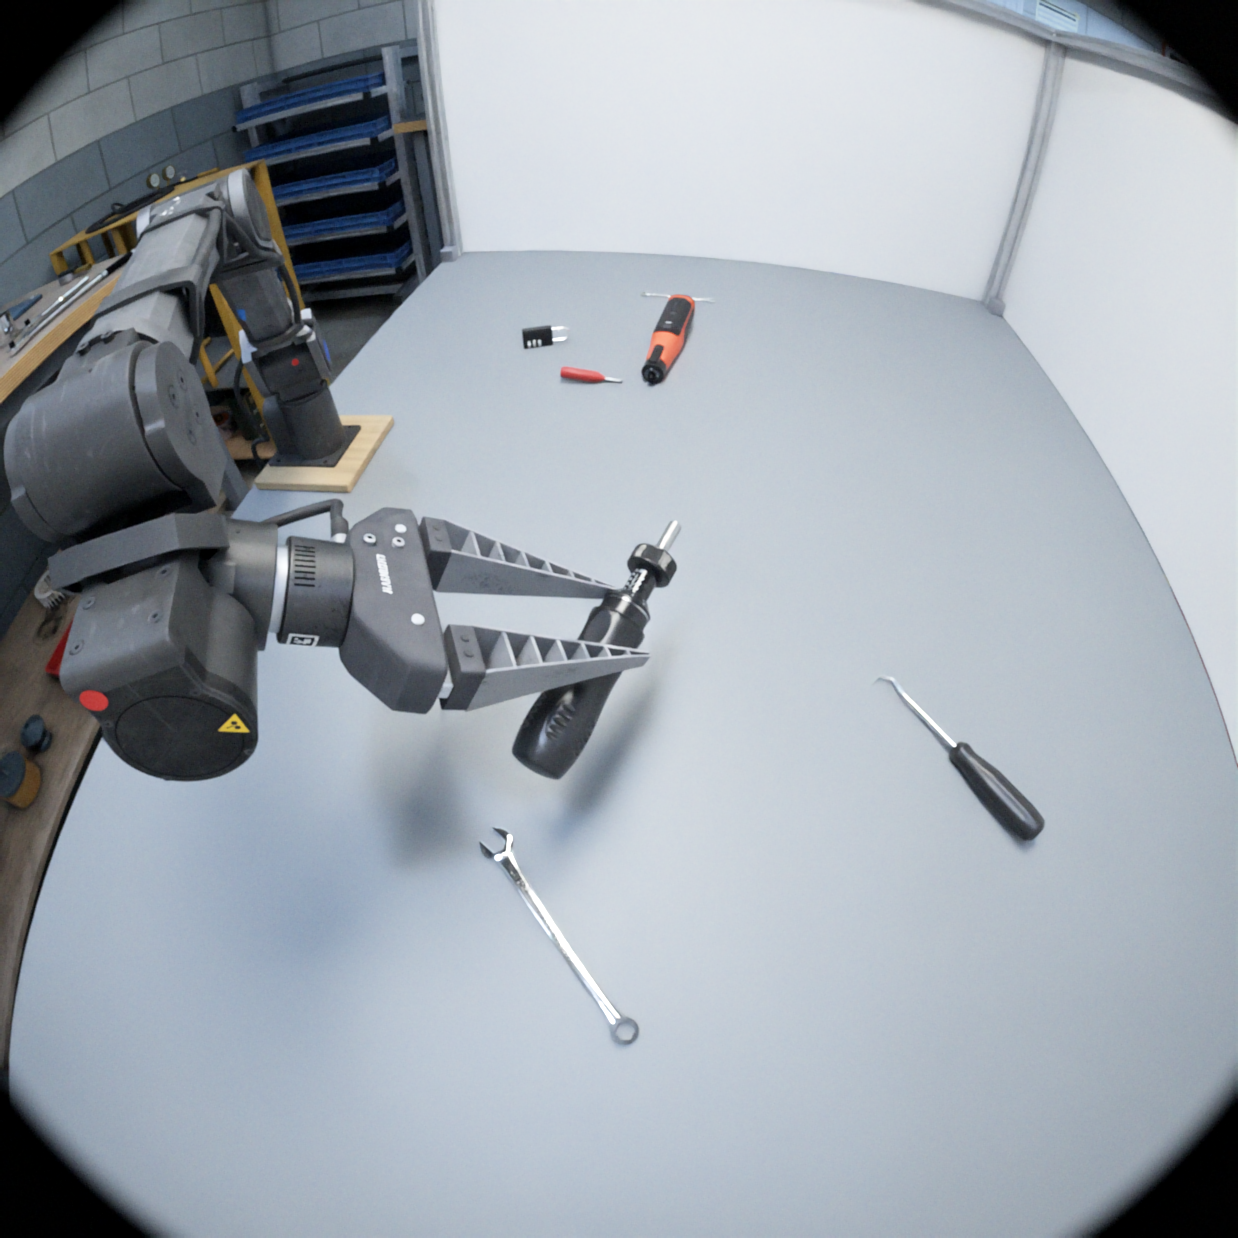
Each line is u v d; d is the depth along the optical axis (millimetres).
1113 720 467
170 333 194
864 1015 337
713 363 822
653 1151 288
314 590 245
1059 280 794
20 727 965
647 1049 331
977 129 779
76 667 146
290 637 249
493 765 456
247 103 1644
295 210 2170
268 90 1802
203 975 338
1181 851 379
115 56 921
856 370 825
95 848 387
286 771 446
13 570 1223
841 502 641
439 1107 302
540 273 1040
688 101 853
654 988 356
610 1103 308
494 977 359
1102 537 620
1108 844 395
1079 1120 258
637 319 909
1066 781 434
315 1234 227
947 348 893
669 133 906
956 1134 275
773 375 805
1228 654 461
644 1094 312
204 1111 272
